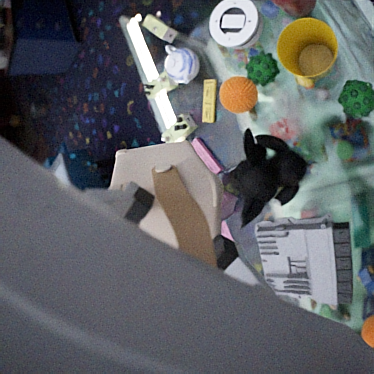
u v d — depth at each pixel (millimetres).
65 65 2691
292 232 429
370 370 54
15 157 51
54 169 1765
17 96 5291
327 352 55
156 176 124
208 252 91
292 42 316
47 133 4005
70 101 2986
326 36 277
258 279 92
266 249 480
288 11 313
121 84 2128
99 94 2431
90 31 2280
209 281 58
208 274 61
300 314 68
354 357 59
